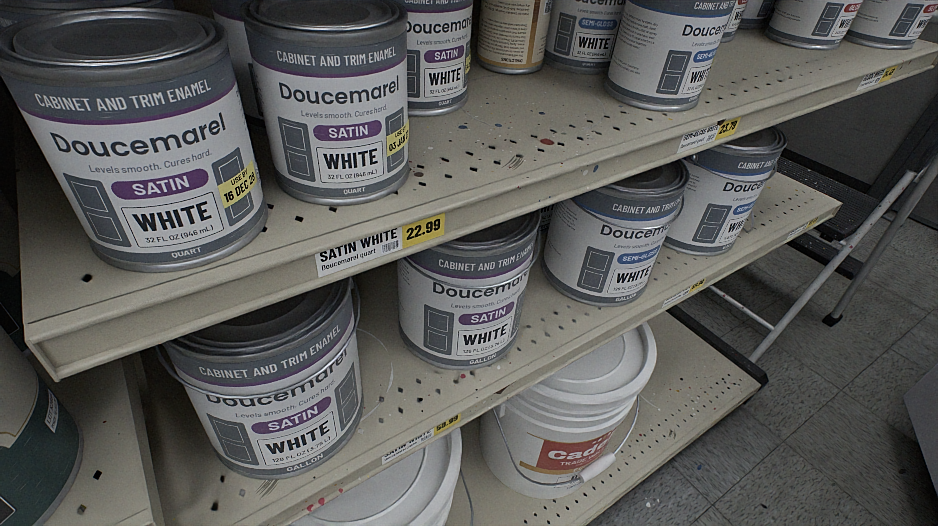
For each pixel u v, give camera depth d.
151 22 0.297
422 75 0.477
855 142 2.201
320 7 0.348
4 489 0.354
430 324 0.594
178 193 0.281
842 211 1.321
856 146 2.203
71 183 0.272
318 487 0.513
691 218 0.816
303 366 0.431
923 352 1.592
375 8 0.356
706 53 0.521
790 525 1.148
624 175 0.502
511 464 0.985
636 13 0.517
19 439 0.360
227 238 0.317
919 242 2.064
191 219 0.293
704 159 0.758
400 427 0.570
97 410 0.465
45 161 0.393
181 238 0.297
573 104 0.553
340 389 0.494
